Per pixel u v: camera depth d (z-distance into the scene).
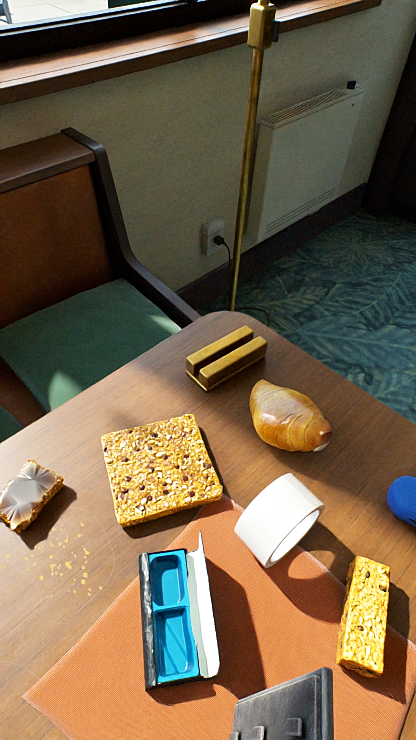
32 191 1.001
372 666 0.455
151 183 1.414
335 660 0.484
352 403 0.706
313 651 0.488
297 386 0.724
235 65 1.398
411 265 2.224
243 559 0.545
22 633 0.488
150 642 0.470
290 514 0.485
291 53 1.540
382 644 0.468
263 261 2.123
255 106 1.053
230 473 0.619
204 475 0.594
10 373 1.097
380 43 1.866
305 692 0.311
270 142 1.582
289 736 0.317
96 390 0.701
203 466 0.603
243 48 1.386
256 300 2.008
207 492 0.579
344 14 1.576
